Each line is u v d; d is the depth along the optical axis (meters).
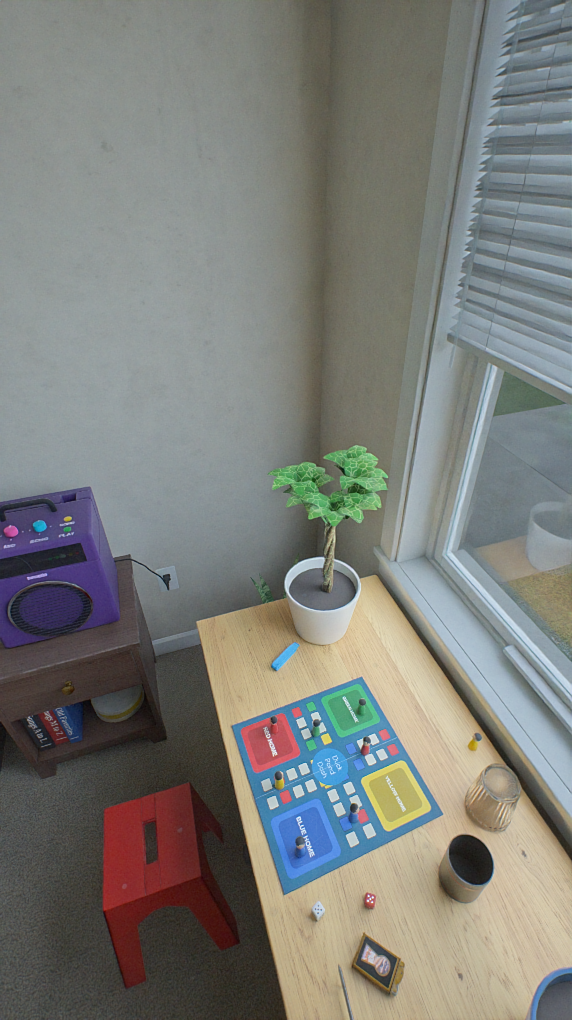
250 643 1.137
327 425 1.562
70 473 1.430
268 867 0.780
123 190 1.091
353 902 0.743
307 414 1.587
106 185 1.076
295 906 0.739
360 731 0.960
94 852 1.430
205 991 1.192
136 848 1.077
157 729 1.652
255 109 1.088
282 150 1.149
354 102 1.022
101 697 1.658
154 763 1.639
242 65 1.038
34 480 1.406
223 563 1.838
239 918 1.306
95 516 1.346
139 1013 1.162
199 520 1.685
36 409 1.296
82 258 1.138
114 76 0.981
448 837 0.813
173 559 1.745
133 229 1.139
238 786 0.880
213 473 1.595
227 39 1.006
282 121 1.117
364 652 1.115
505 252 0.748
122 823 1.117
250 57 1.035
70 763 1.639
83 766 1.631
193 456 1.535
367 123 0.991
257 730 0.962
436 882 0.763
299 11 1.019
